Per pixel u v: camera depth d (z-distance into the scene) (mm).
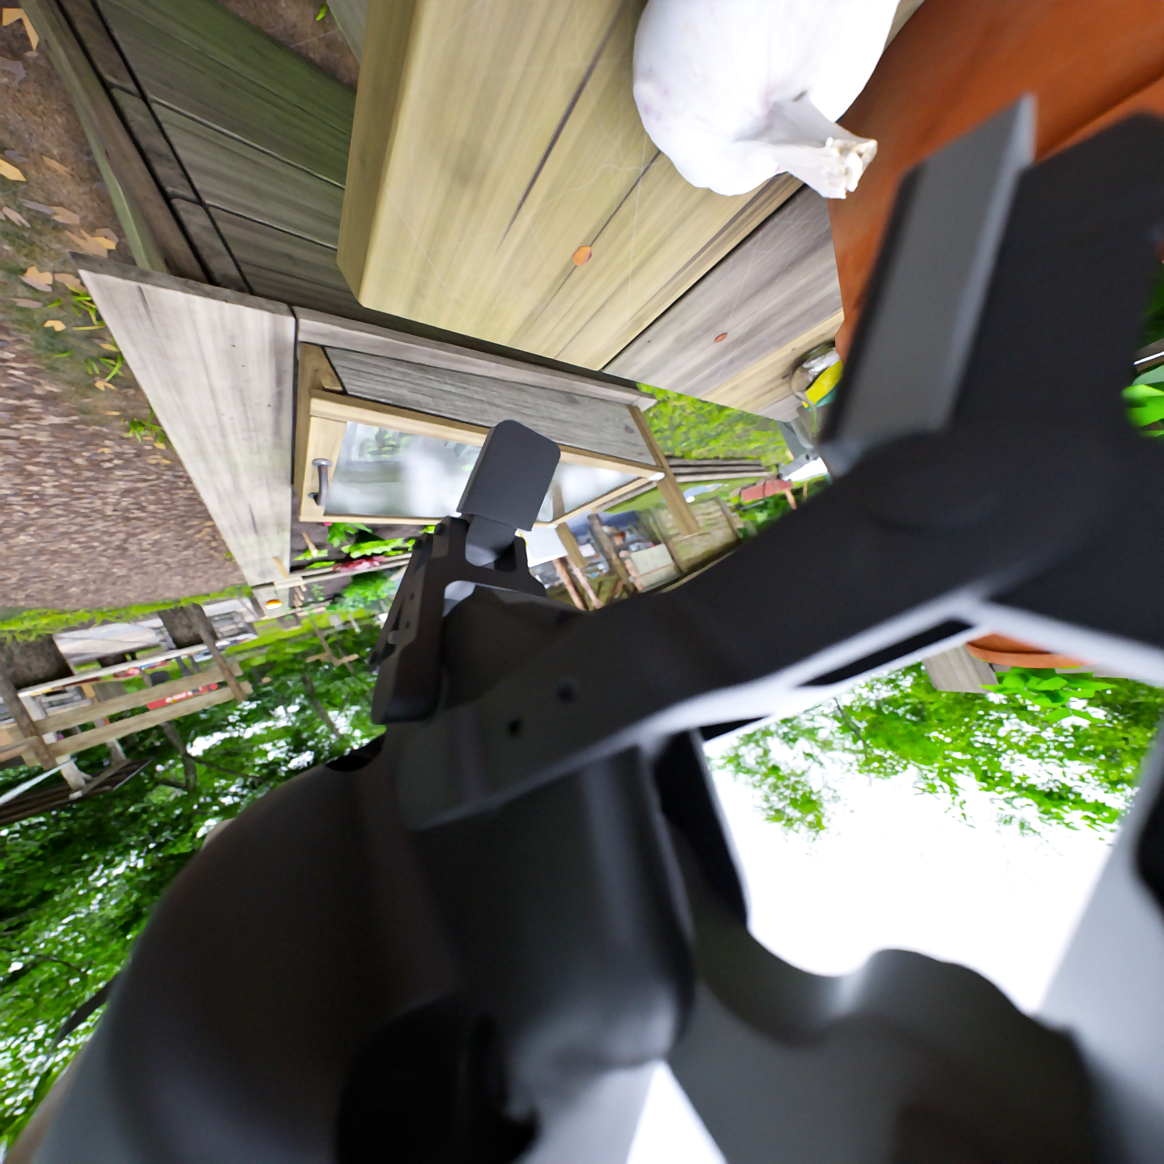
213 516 729
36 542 1528
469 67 83
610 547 5746
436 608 72
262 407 456
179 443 478
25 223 557
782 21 67
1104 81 78
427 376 462
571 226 128
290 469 632
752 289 195
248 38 431
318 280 391
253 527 851
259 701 23598
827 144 71
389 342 412
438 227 115
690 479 3512
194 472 554
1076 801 13977
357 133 99
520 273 141
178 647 3461
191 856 12656
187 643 3465
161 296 293
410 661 62
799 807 14594
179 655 3523
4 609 2220
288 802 57
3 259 592
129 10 354
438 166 99
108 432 1032
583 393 672
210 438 486
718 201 136
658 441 2768
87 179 530
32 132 473
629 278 161
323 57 482
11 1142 4213
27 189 522
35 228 566
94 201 555
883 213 113
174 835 13315
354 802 60
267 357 383
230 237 346
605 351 212
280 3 433
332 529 1048
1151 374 114
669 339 220
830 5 66
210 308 314
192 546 2097
